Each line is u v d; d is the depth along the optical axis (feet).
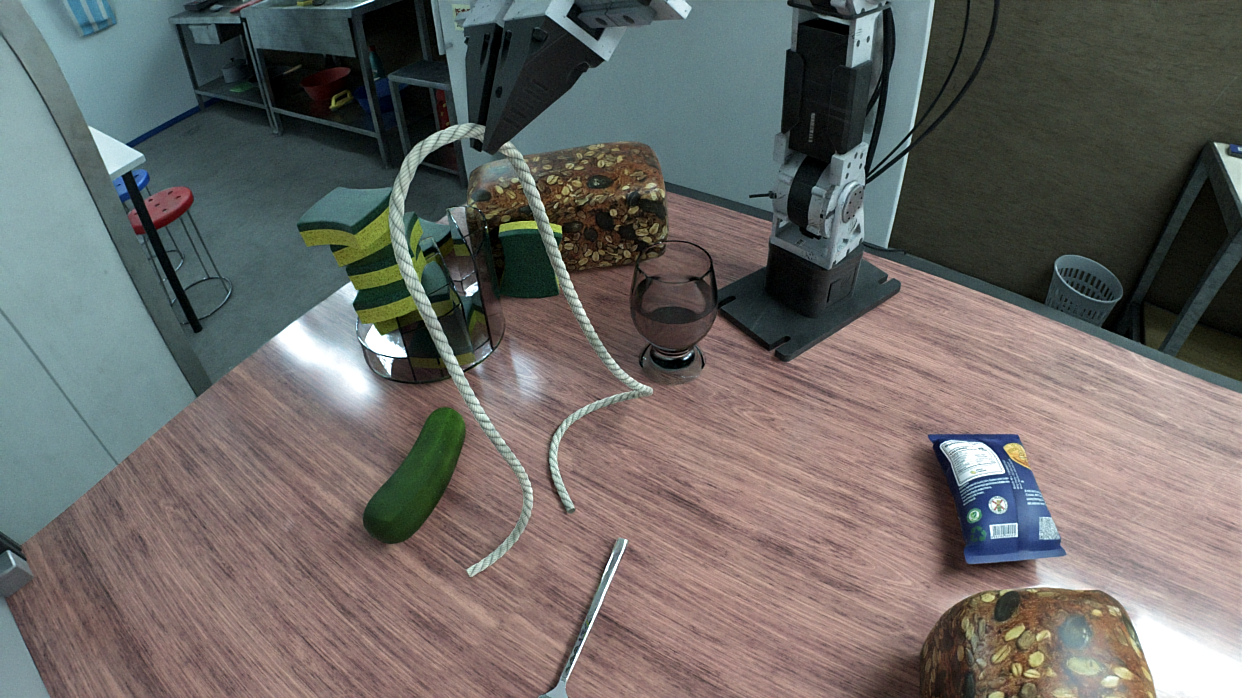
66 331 2.690
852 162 1.914
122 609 1.514
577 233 2.506
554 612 1.571
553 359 2.267
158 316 3.152
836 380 2.129
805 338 2.240
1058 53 5.301
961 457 1.687
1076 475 1.747
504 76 0.969
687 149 4.177
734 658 1.454
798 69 1.811
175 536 1.723
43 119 2.272
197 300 7.764
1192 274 5.521
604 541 1.724
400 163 10.284
